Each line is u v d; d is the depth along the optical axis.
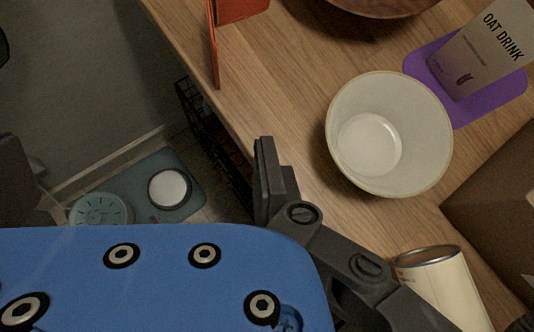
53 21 0.568
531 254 0.358
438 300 0.348
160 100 1.042
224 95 0.435
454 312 0.343
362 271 0.084
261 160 0.114
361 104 0.430
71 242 0.061
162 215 1.261
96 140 1.017
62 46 0.625
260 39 0.458
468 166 0.459
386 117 0.444
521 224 0.341
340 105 0.402
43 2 0.530
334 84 0.459
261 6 0.453
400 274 0.377
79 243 0.061
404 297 0.082
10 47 0.566
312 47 0.466
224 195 1.309
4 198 0.113
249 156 0.430
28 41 0.574
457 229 0.438
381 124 0.447
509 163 0.402
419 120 0.420
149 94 0.970
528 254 0.362
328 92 0.455
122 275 0.056
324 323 0.054
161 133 1.239
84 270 0.056
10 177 0.116
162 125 1.213
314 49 0.466
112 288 0.054
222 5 0.413
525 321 0.332
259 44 0.457
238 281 0.057
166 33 0.442
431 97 0.400
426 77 0.475
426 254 0.393
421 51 0.483
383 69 0.473
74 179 1.139
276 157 0.114
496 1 0.356
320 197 0.423
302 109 0.445
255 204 0.127
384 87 0.413
